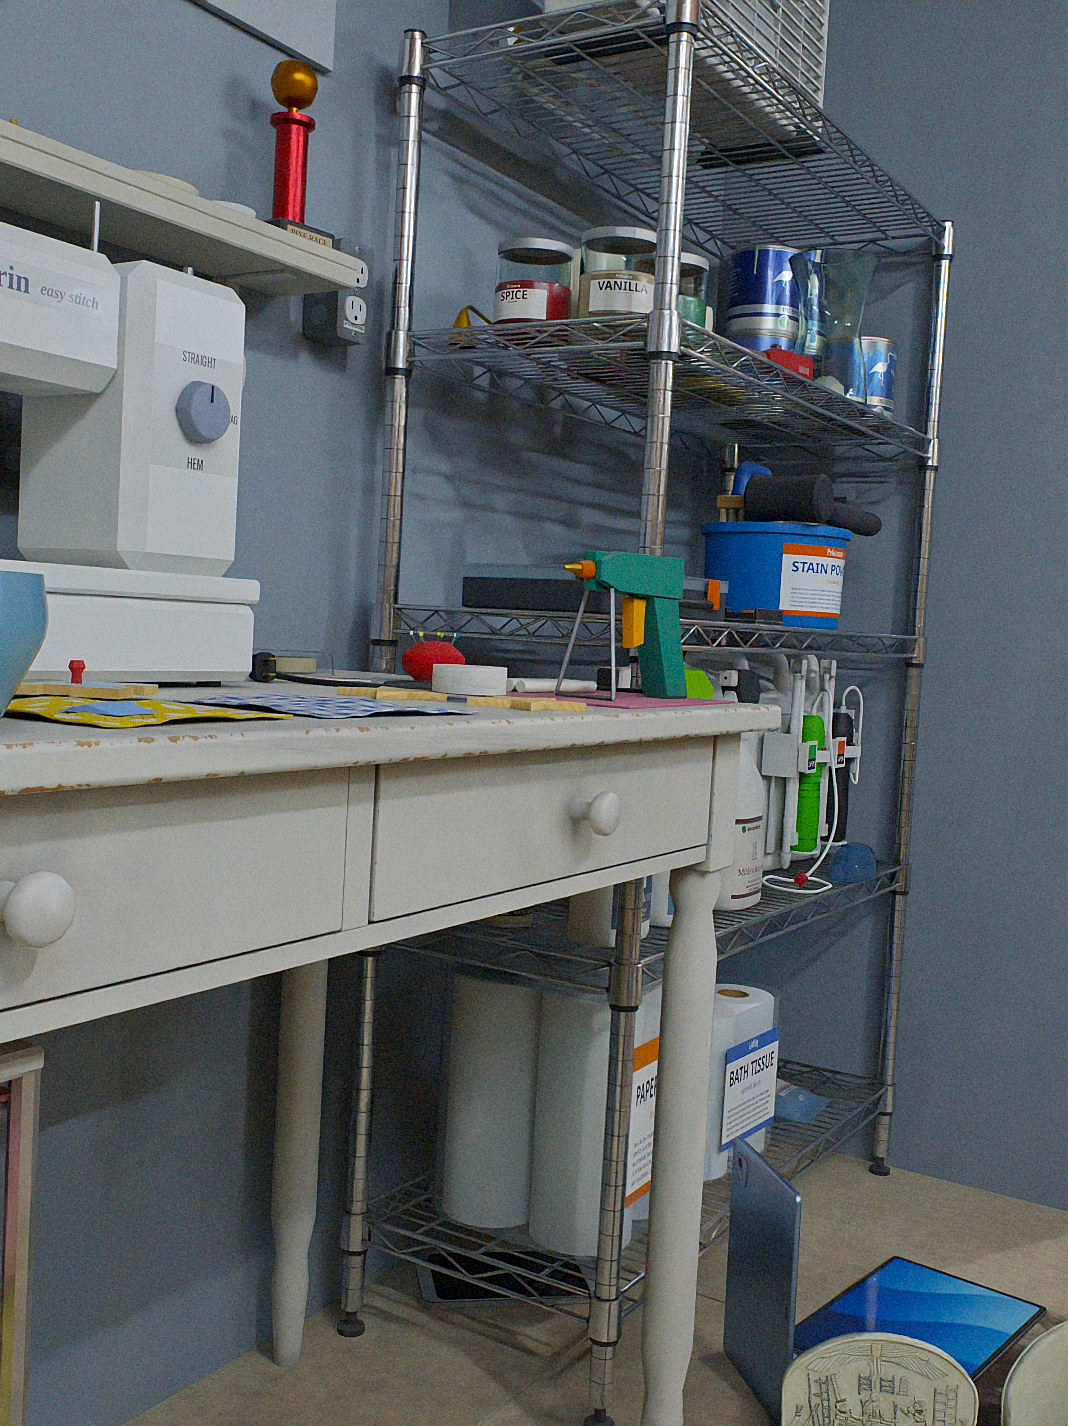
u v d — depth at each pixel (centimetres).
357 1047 158.2
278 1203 150.9
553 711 99.4
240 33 139.6
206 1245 148.3
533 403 179.3
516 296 151.8
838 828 209.8
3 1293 74.4
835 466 223.8
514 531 187.8
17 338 91.3
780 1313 145.8
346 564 159.2
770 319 200.8
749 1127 179.5
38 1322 130.3
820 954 226.4
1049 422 206.6
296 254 132.8
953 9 213.0
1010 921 210.6
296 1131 150.1
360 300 150.0
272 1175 156.3
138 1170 139.4
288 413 149.4
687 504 230.5
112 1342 138.2
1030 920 209.1
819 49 184.7
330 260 137.0
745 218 208.3
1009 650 210.1
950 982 215.5
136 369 98.9
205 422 101.8
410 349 154.1
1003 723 210.7
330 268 137.0
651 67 155.7
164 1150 142.1
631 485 214.1
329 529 156.3
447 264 171.0
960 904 214.5
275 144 138.4
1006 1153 211.4
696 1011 125.3
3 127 105.3
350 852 81.9
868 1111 222.6
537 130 185.3
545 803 99.5
